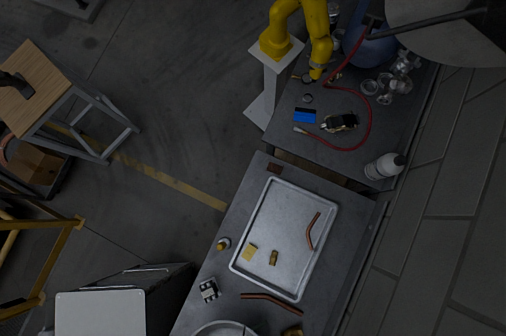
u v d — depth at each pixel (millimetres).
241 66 2208
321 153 1133
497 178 537
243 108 2141
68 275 2067
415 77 1143
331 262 1054
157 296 1273
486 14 418
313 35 899
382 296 769
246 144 2087
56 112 2335
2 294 2727
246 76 2187
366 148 1115
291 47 1282
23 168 1869
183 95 2221
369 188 1139
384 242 904
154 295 1242
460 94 824
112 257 2052
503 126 582
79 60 2404
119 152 2197
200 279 1099
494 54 489
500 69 672
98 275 2040
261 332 1038
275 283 1060
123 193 2132
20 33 2543
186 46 2300
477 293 468
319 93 1179
